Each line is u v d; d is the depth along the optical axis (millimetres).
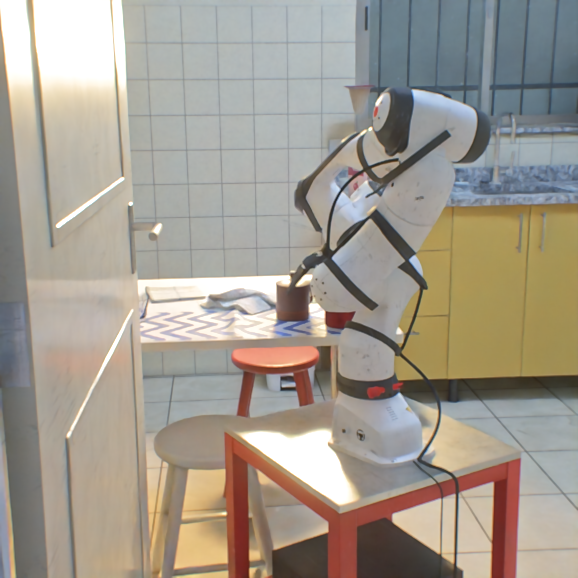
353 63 3752
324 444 1728
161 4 3637
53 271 976
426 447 1640
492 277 3469
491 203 3374
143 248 3861
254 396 3719
